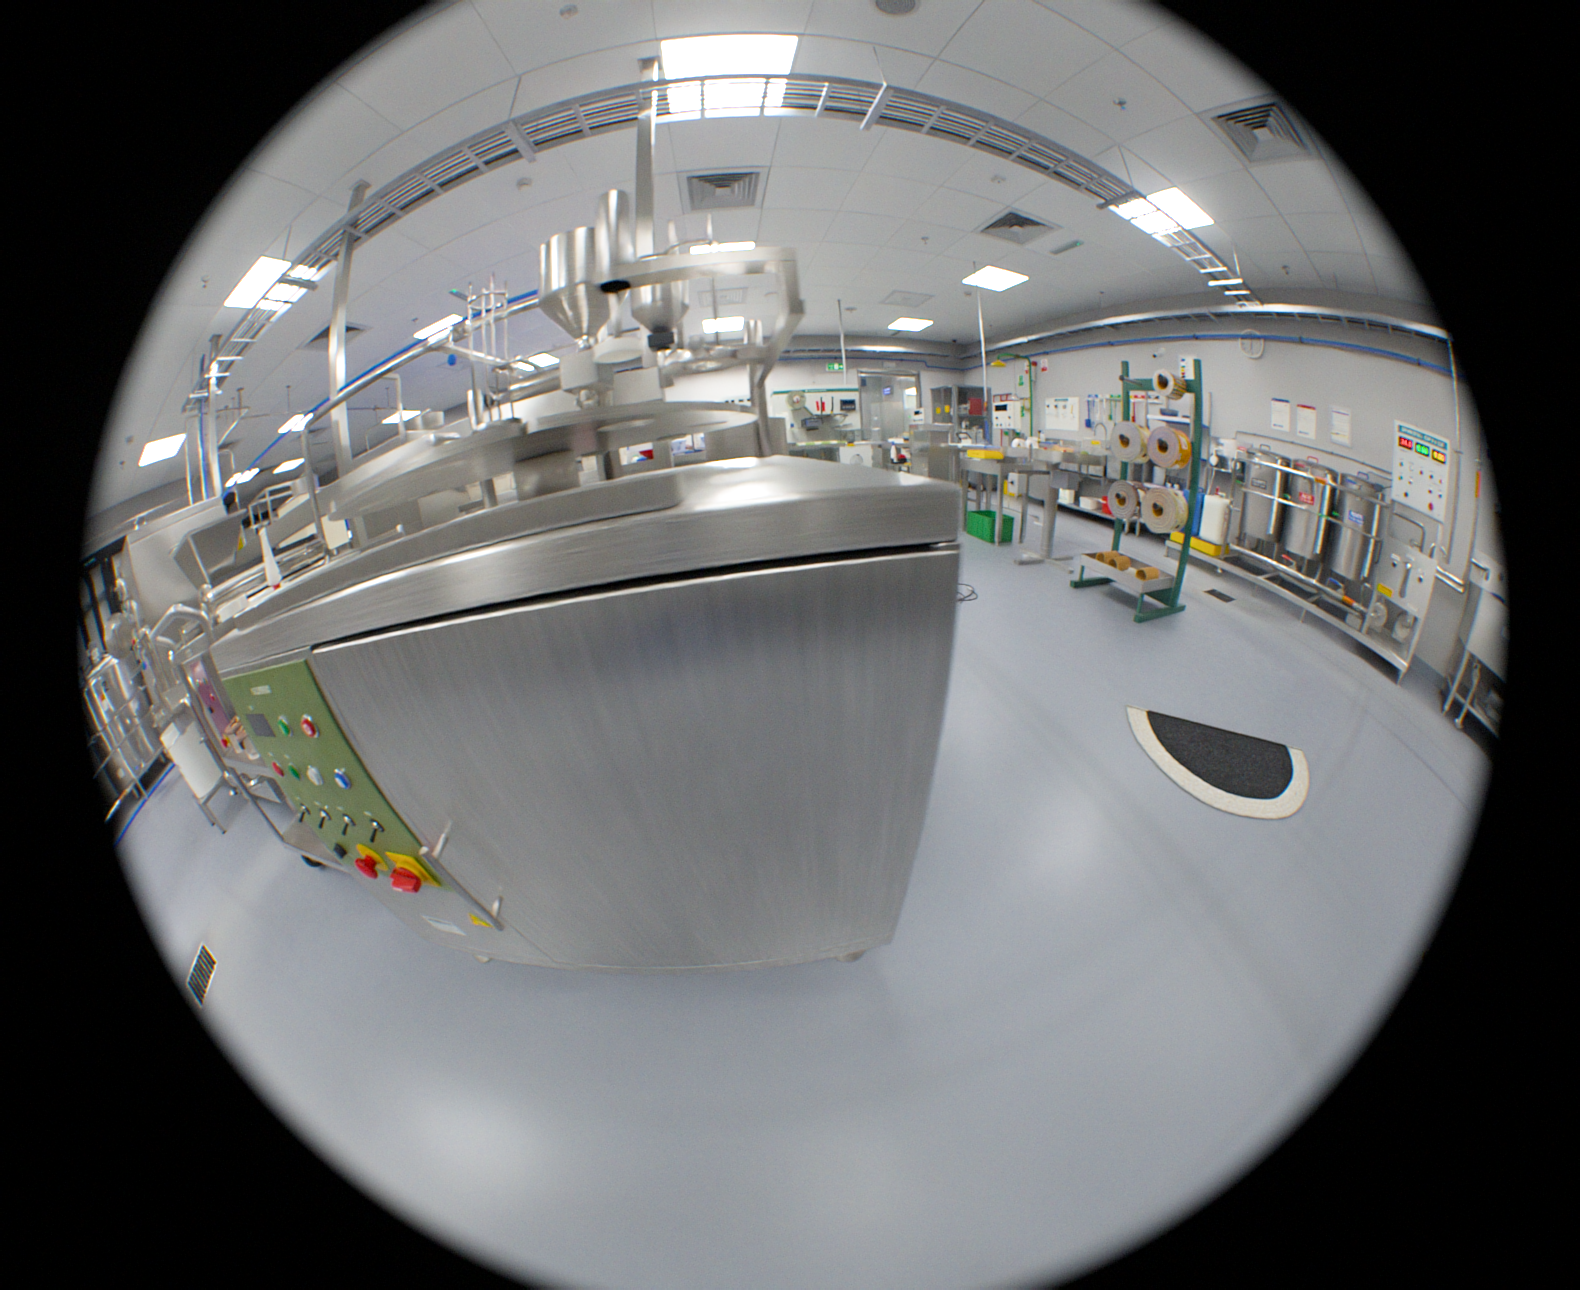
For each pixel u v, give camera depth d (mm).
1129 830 724
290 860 489
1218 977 281
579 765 282
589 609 235
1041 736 1118
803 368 6335
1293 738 700
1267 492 1646
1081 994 418
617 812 308
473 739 258
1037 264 2544
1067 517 4249
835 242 2651
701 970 489
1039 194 1417
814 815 342
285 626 179
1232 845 535
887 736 315
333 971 282
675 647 254
